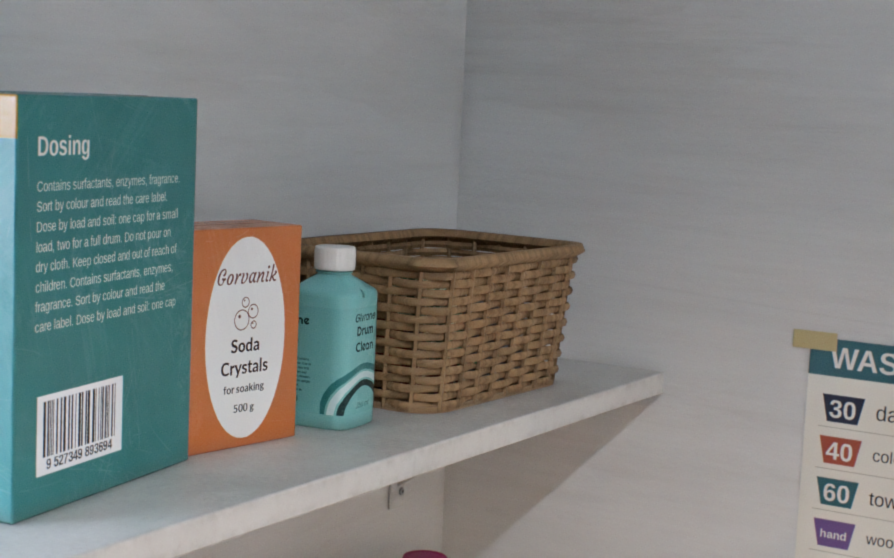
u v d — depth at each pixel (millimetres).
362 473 1090
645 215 1527
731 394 1498
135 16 1201
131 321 1003
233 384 1118
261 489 1014
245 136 1327
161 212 1024
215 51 1284
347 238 1401
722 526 1513
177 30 1243
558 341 1423
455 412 1285
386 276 1266
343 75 1438
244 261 1113
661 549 1547
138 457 1024
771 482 1484
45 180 909
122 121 975
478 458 1643
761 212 1469
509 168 1598
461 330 1366
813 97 1435
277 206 1374
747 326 1484
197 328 1086
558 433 1594
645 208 1527
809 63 1435
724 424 1503
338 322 1187
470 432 1215
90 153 947
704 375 1510
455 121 1612
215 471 1055
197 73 1268
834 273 1438
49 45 1129
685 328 1516
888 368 1419
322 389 1197
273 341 1144
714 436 1510
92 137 947
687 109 1497
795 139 1447
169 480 1026
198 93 1271
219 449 1115
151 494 990
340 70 1433
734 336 1491
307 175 1407
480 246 1497
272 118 1356
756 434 1488
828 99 1429
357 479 1085
